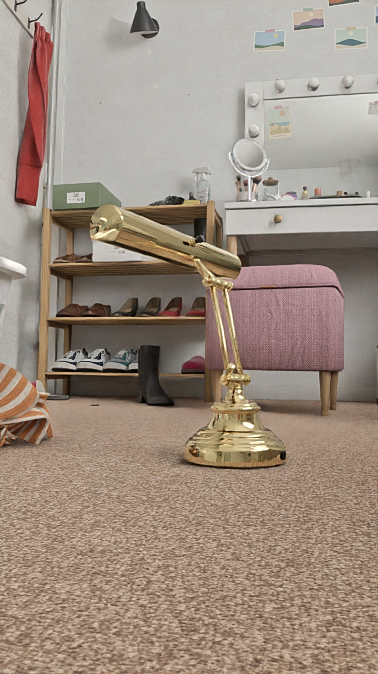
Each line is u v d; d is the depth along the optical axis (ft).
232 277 3.306
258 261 8.213
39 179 8.756
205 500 1.850
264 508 1.751
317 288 5.335
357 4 8.145
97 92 8.857
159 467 2.456
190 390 8.256
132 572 1.182
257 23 8.421
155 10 8.752
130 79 8.762
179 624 0.940
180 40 8.642
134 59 8.770
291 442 3.353
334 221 6.617
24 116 8.214
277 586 1.113
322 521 1.602
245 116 8.185
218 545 1.376
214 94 8.486
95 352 8.018
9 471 2.293
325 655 0.836
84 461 2.578
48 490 1.957
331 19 8.207
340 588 1.103
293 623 0.947
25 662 0.802
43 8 8.767
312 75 8.215
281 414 5.433
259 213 6.793
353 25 8.139
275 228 6.746
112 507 1.737
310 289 5.358
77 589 1.083
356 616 0.973
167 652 0.843
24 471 2.301
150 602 1.029
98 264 7.635
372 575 1.174
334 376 6.061
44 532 1.457
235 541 1.409
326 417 5.139
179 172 8.520
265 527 1.538
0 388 2.873
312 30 8.253
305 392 7.940
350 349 7.893
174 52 8.649
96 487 2.024
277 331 5.444
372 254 7.909
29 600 1.024
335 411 5.893
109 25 8.889
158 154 8.600
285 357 5.403
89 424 4.242
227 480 2.189
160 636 0.895
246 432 2.527
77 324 8.506
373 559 1.275
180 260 2.805
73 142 8.885
